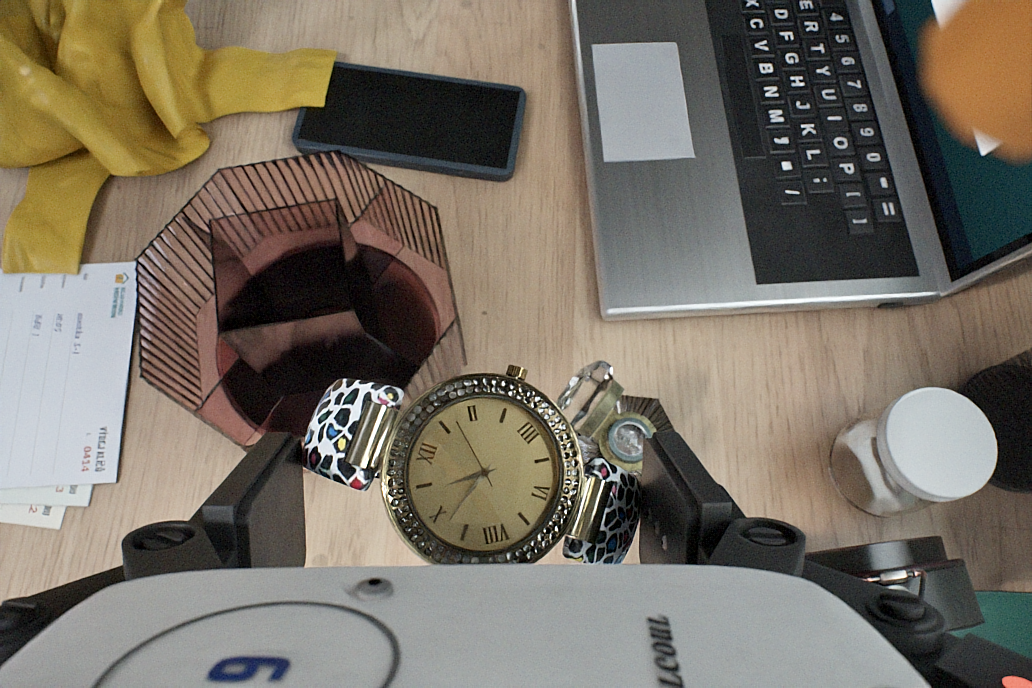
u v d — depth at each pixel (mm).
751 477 473
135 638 80
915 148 526
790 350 503
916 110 526
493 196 539
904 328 510
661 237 512
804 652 79
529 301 511
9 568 445
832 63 565
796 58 563
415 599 88
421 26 589
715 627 83
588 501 149
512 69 577
